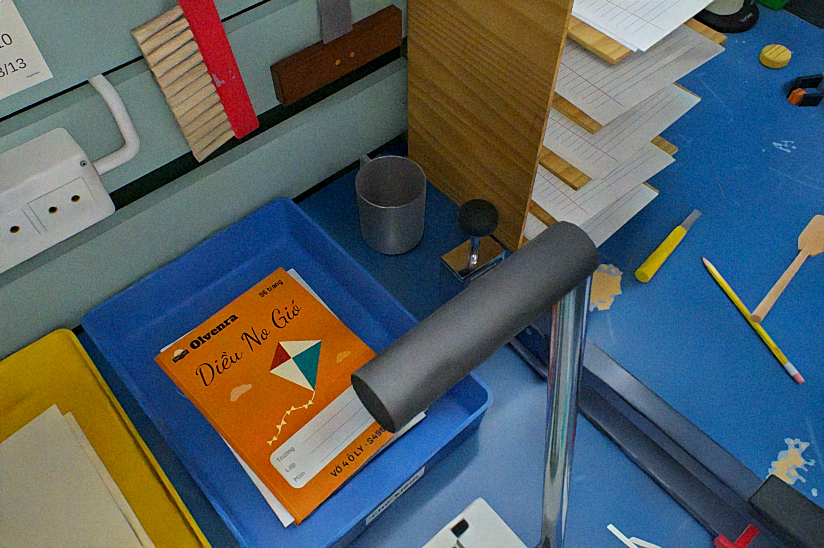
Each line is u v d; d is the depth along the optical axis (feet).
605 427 2.265
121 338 2.467
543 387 2.386
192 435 2.277
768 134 3.098
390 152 3.038
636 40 1.854
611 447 2.263
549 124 2.382
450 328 0.869
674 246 2.693
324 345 2.427
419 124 2.739
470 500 2.163
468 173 2.655
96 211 1.954
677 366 2.434
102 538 2.013
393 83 2.672
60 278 2.191
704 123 3.141
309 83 2.194
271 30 2.124
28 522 2.060
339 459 2.191
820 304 2.584
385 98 2.697
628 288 2.624
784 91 3.261
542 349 2.347
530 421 2.314
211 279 2.603
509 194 2.516
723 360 2.448
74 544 2.014
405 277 2.652
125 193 2.332
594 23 1.900
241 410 2.286
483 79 2.268
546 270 0.925
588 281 1.022
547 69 2.012
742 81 3.304
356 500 2.155
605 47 1.857
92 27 1.752
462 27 2.207
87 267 2.235
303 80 2.169
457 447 2.262
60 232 1.919
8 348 2.235
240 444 2.219
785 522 1.867
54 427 2.201
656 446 2.229
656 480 2.180
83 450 2.153
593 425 2.307
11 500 2.099
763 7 3.634
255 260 2.685
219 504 1.966
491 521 1.709
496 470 2.218
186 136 2.021
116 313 2.382
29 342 2.277
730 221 2.812
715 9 3.522
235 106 2.059
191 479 2.202
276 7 2.102
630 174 2.583
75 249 2.157
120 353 2.451
